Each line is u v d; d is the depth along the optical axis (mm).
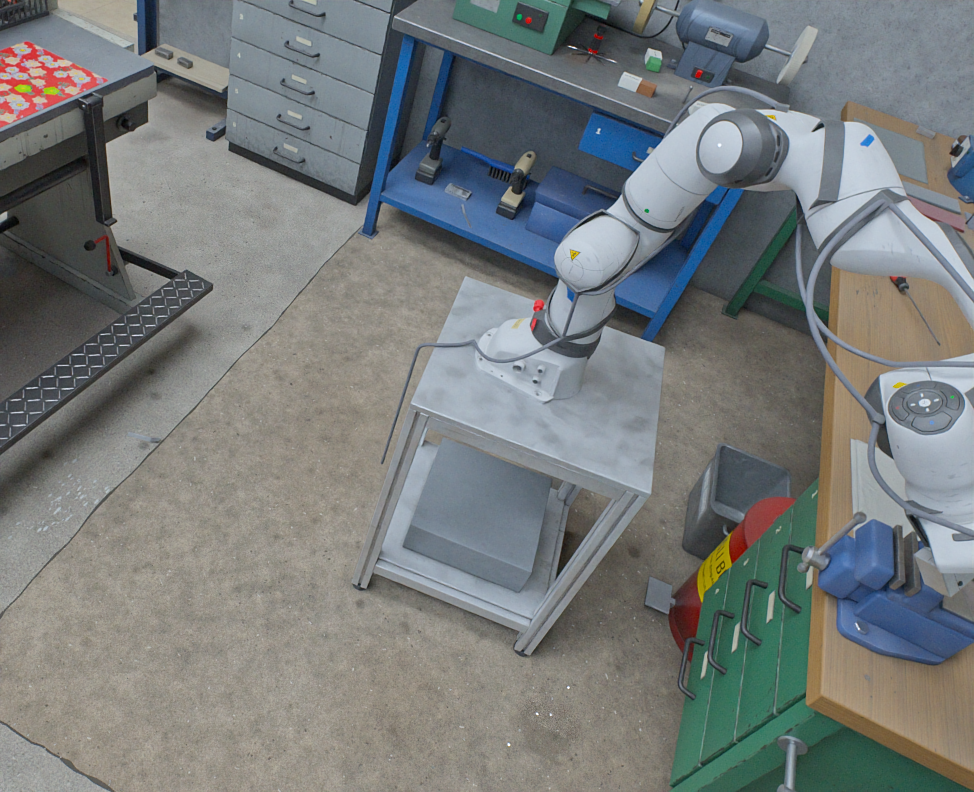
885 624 1092
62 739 1617
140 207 2896
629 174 3033
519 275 3033
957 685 1075
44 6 1918
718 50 2427
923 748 1006
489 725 1799
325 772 1665
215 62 3551
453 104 3175
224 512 2061
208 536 2004
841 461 1346
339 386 2451
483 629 1964
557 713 1848
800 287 1053
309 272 2813
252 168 3210
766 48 2409
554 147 3099
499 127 3149
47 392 1909
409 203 2882
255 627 1859
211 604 1879
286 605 1912
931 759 1011
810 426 2728
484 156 3089
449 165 3125
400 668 1854
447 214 2877
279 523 2069
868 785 1210
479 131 3196
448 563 1896
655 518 2314
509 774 1732
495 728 1797
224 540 2004
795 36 2528
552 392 1538
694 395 2730
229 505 2079
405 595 1990
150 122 3311
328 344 2573
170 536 1984
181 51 3427
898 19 2386
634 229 1318
